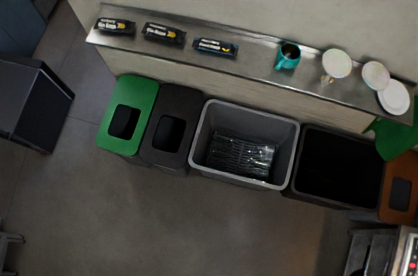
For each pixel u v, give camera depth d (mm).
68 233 2487
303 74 1324
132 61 1972
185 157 1976
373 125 1746
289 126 2074
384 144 1772
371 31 1091
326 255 2416
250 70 1331
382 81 1161
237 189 2574
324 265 2395
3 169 2635
